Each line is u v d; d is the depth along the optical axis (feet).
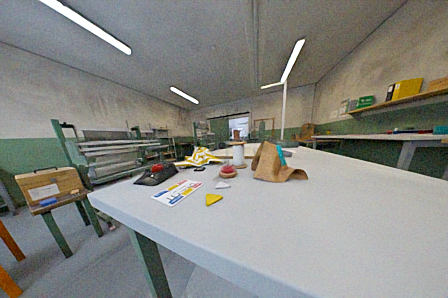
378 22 5.399
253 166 1.140
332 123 9.490
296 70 9.564
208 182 0.938
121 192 0.853
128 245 3.016
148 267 1.097
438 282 0.234
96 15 4.375
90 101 7.977
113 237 3.311
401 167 3.311
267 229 0.425
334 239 0.363
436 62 3.707
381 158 5.613
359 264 0.287
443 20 3.477
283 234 0.398
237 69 8.952
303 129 13.142
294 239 0.375
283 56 7.735
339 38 6.369
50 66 6.240
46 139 6.238
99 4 4.026
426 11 3.866
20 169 5.485
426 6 3.854
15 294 1.954
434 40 3.722
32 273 2.382
